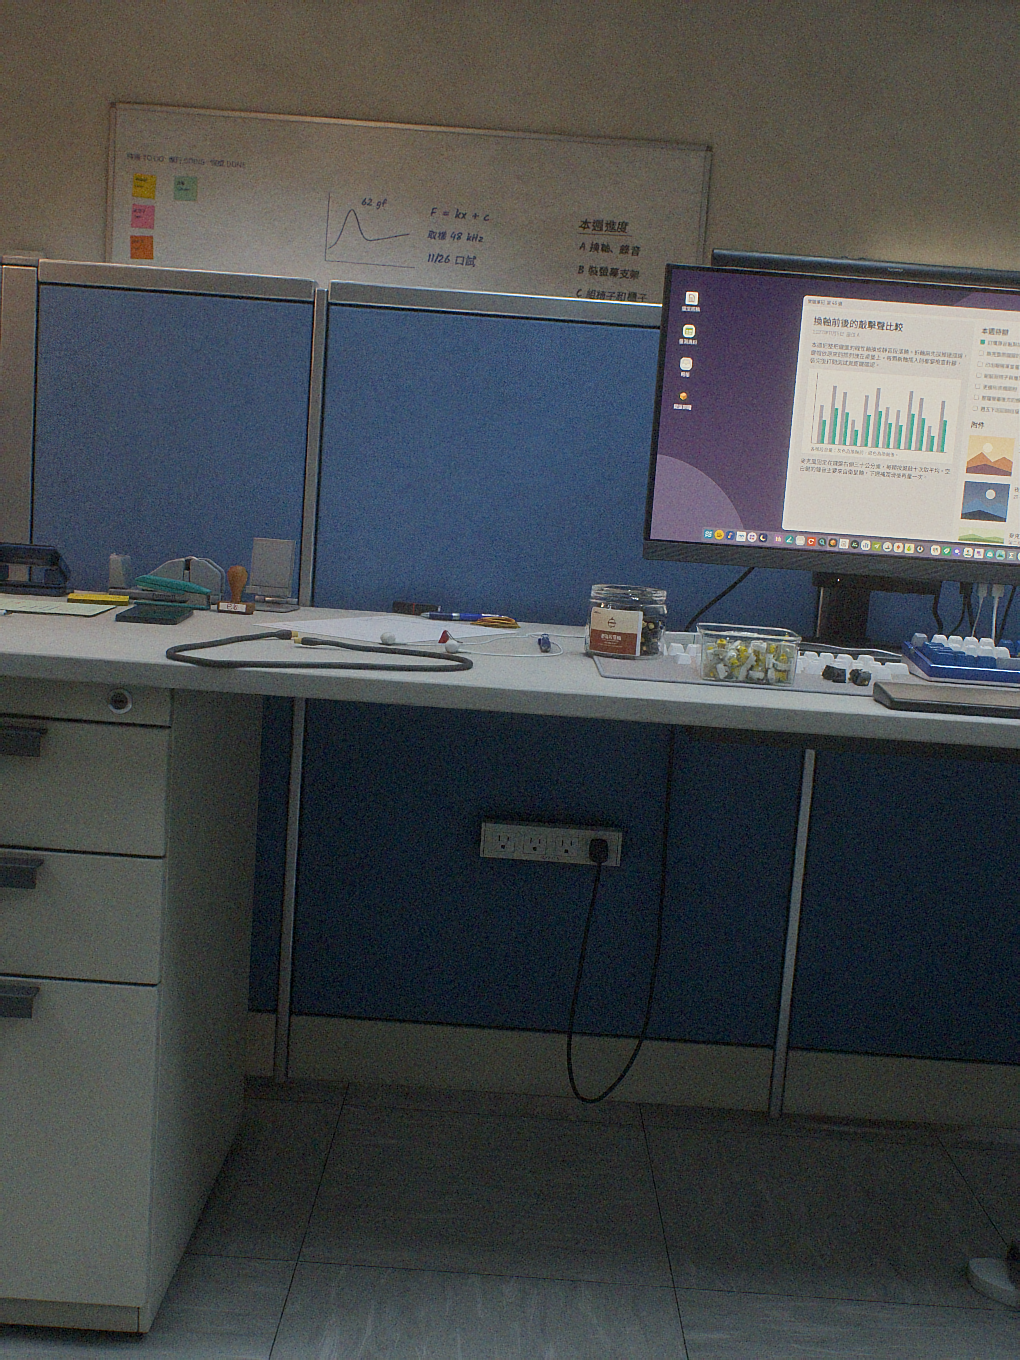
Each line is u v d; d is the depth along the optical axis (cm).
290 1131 209.5
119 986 149.1
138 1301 153.5
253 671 140.8
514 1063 221.7
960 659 168.5
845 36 485.5
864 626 202.9
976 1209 200.7
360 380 208.6
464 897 218.3
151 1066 150.1
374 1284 171.3
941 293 184.7
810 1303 174.0
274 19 485.7
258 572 202.6
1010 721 141.8
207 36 486.5
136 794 146.5
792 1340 165.9
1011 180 491.2
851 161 490.6
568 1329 164.9
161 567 201.1
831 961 219.3
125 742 145.8
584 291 495.4
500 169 490.4
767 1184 203.7
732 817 216.5
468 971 219.8
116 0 485.2
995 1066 221.4
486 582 212.2
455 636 183.1
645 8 484.7
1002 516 188.5
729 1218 193.2
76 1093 150.5
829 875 217.6
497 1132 214.0
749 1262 182.4
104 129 490.5
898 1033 220.7
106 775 146.2
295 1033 221.3
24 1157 151.5
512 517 211.0
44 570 212.3
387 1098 223.0
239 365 208.4
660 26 485.4
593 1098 222.4
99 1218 152.3
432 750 215.5
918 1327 170.5
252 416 209.3
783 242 494.1
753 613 212.6
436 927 218.9
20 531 211.4
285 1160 200.5
